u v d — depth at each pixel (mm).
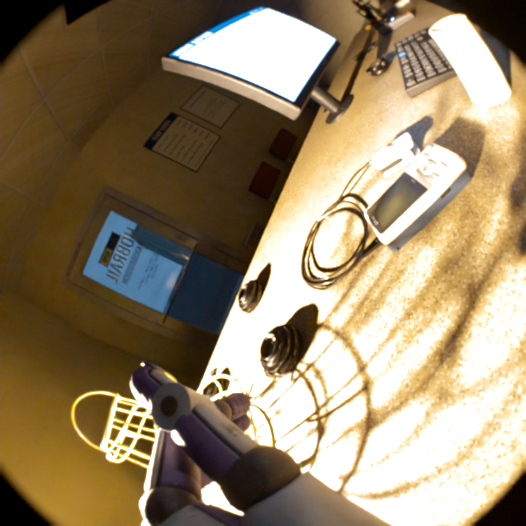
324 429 167
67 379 817
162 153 1781
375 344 172
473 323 99
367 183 277
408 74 218
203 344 1934
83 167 1462
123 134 1608
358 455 123
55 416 516
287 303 337
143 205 1729
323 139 511
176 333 1837
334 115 492
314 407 193
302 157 599
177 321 1856
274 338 269
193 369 1897
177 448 56
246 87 308
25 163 776
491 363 75
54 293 1368
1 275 872
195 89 1881
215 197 2008
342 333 214
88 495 270
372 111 335
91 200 1524
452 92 150
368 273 217
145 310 1741
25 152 721
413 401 114
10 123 439
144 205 1733
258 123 2195
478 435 57
